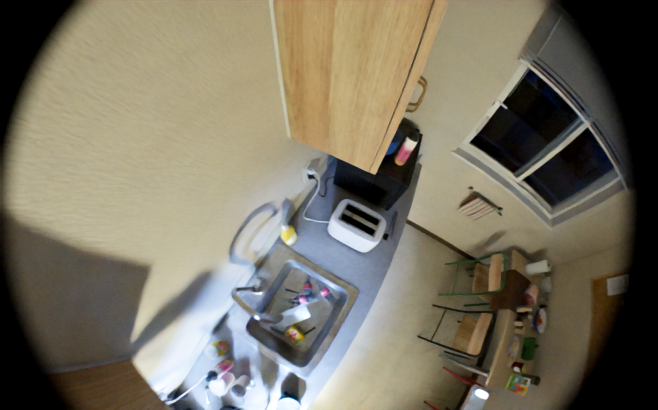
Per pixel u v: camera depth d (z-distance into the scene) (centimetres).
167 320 34.1
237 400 50.3
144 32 8.4
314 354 64.5
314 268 82.3
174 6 8.8
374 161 41.5
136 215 19.9
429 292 153.7
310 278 95.9
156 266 27.0
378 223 73.1
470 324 98.5
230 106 27.8
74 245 10.3
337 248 87.2
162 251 27.6
